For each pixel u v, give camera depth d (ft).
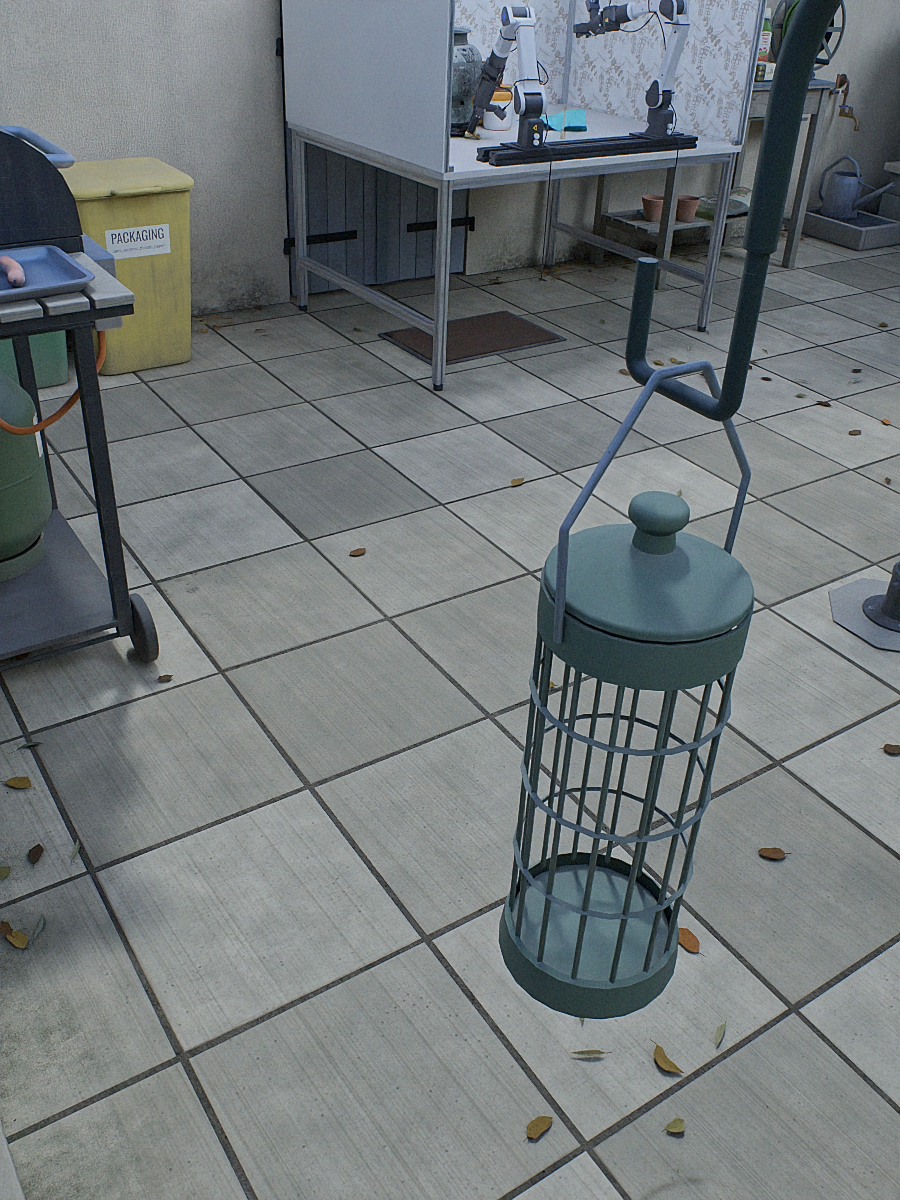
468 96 12.160
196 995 5.210
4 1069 4.825
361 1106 4.762
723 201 13.067
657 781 1.604
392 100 10.881
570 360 12.876
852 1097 4.881
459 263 15.536
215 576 8.450
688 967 5.478
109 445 10.383
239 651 7.621
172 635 7.754
